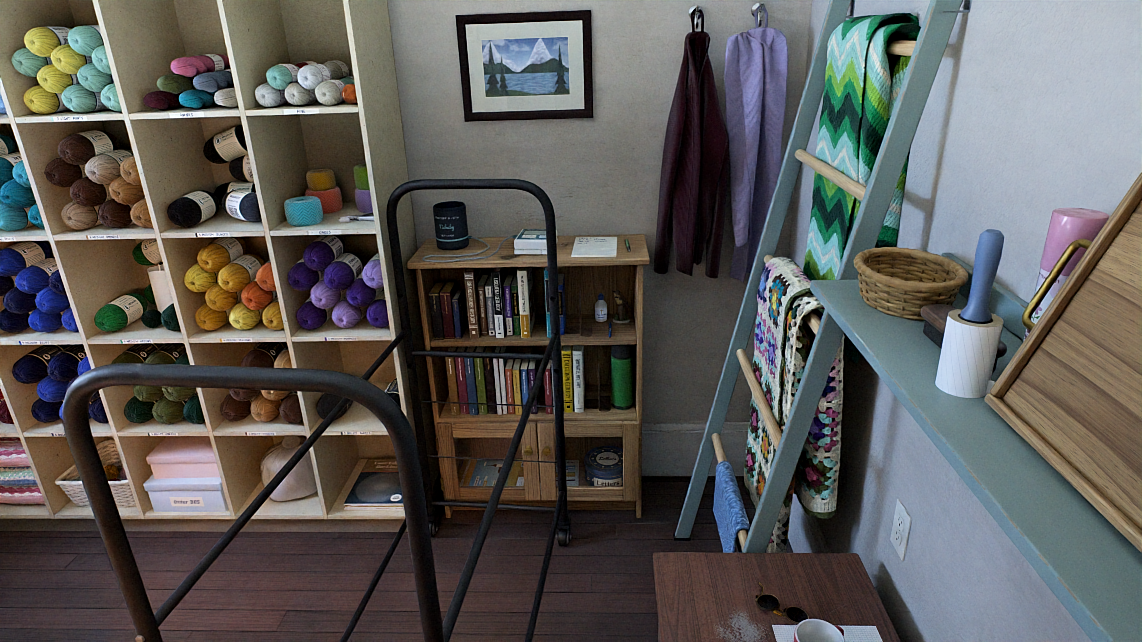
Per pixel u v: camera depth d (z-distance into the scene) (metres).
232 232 2.060
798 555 1.617
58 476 2.522
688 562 1.608
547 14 2.124
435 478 2.637
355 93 1.940
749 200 2.218
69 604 2.225
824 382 1.483
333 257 2.169
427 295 2.270
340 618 2.133
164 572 2.345
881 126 1.429
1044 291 0.838
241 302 2.239
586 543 2.406
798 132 1.868
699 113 2.093
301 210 2.064
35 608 2.214
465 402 2.400
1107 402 0.712
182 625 2.129
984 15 1.156
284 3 2.139
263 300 2.186
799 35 2.135
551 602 2.164
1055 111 0.979
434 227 2.422
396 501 2.459
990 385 0.884
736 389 2.609
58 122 2.118
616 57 2.183
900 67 1.404
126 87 1.934
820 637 1.339
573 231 2.404
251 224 2.132
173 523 2.526
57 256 2.113
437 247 2.303
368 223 2.094
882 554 1.620
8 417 2.375
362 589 2.242
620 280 2.427
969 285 1.186
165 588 2.276
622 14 2.135
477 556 1.229
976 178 1.188
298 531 2.514
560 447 2.267
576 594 2.191
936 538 1.352
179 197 2.168
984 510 1.178
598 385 2.581
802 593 1.509
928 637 1.392
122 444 2.377
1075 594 0.584
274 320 2.185
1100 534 0.650
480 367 2.341
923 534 1.408
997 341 0.865
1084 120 0.920
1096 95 0.897
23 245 2.241
